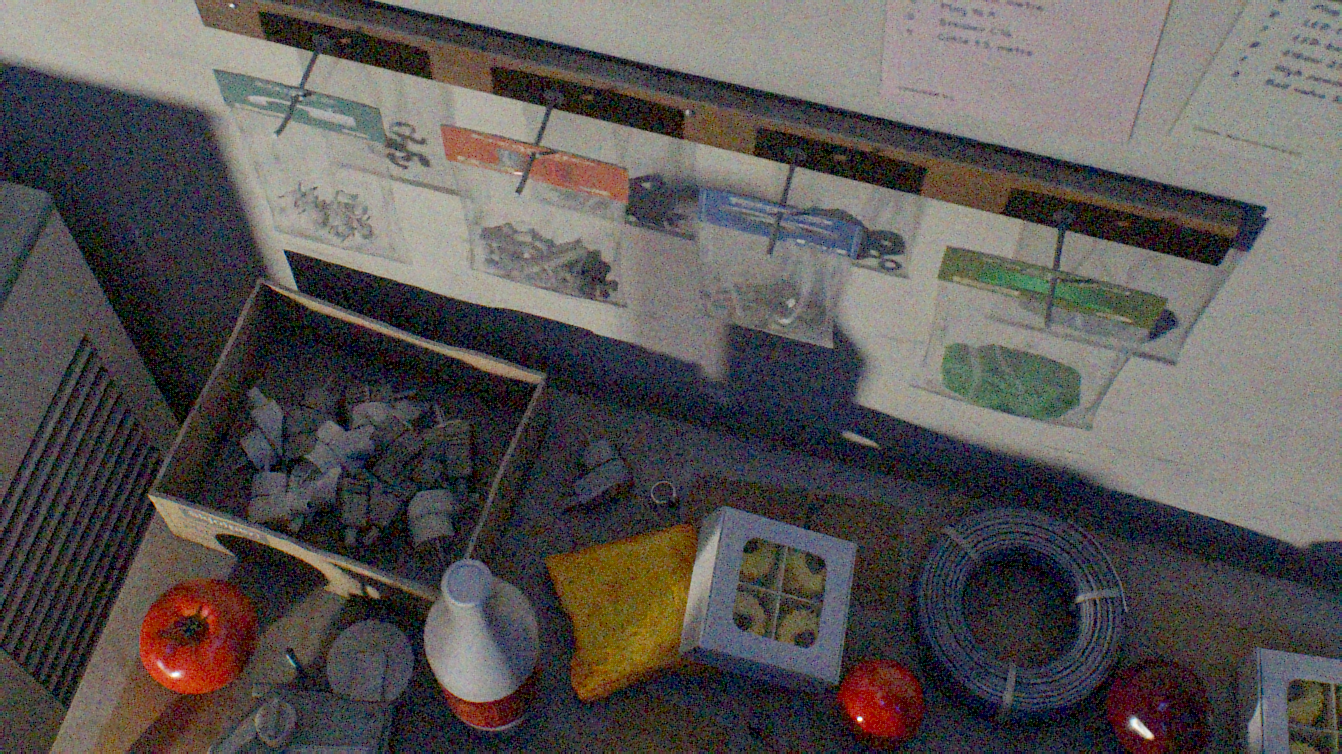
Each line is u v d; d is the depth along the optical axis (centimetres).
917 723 133.9
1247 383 123.8
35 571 149.5
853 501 148.2
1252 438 130.4
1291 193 103.6
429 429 146.7
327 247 147.5
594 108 113.7
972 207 111.1
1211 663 140.9
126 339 153.9
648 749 137.3
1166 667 133.8
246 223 148.0
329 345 155.0
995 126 106.2
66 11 126.1
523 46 112.1
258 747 133.2
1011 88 102.4
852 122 109.0
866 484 149.0
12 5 127.6
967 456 147.0
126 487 161.7
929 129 108.5
